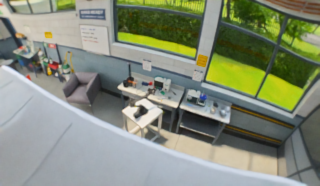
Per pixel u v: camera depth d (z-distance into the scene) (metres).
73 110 1.052
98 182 0.709
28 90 1.156
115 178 0.742
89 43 3.306
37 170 0.667
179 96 3.050
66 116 1.005
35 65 4.556
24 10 3.920
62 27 3.305
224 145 3.254
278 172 2.570
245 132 3.193
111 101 4.013
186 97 3.043
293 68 5.243
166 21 6.642
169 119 3.316
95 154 0.831
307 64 4.708
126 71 3.440
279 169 2.584
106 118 3.604
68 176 0.696
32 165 0.681
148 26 7.096
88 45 3.356
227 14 7.647
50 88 4.196
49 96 1.128
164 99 2.965
